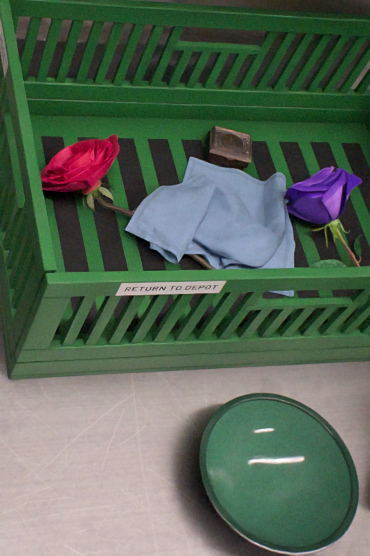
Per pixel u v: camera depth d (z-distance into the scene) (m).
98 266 1.154
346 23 1.221
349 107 1.375
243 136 1.306
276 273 0.953
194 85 1.277
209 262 1.179
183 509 1.016
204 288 0.941
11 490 0.982
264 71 1.284
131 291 0.920
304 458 1.065
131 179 1.245
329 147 1.371
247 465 1.057
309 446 1.066
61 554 0.958
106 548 0.973
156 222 1.169
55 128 1.264
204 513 1.020
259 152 1.331
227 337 1.059
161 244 1.155
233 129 1.345
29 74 1.279
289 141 1.358
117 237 1.185
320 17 1.205
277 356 1.123
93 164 1.134
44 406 1.044
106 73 1.226
